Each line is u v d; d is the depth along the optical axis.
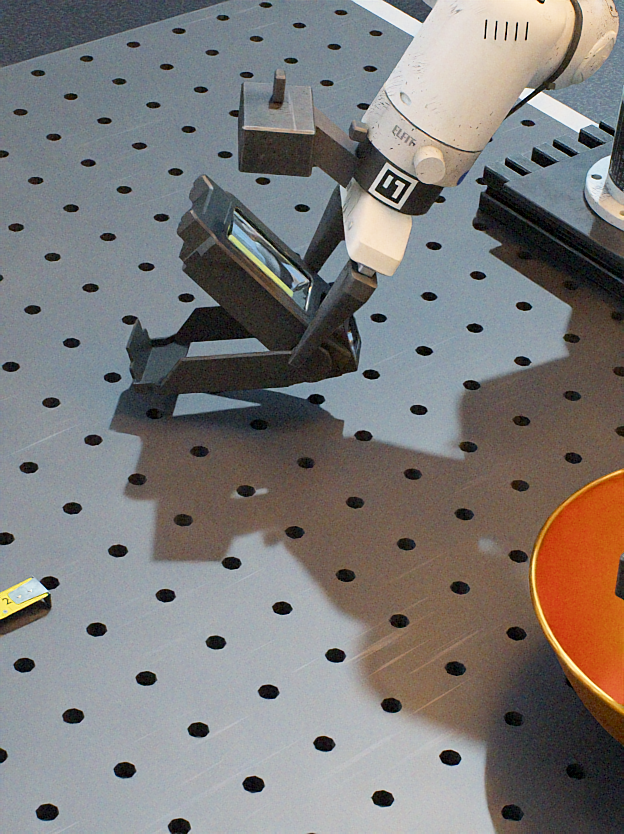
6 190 1.563
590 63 1.250
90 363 1.387
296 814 1.071
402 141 1.211
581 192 1.532
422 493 1.298
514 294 1.495
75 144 1.628
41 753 1.093
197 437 1.328
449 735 1.126
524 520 1.283
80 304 1.444
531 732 1.132
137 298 1.455
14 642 1.161
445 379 1.401
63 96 1.692
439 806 1.083
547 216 1.509
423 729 1.128
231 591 1.209
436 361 1.418
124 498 1.272
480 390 1.394
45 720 1.113
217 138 1.653
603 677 1.144
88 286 1.468
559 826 1.077
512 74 1.185
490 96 1.191
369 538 1.258
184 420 1.342
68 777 1.081
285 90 1.249
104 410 1.345
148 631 1.176
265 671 1.156
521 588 1.230
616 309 1.488
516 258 1.536
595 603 1.167
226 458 1.313
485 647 1.185
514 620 1.206
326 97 1.724
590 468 1.331
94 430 1.327
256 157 1.213
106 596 1.198
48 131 1.642
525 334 1.453
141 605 1.194
